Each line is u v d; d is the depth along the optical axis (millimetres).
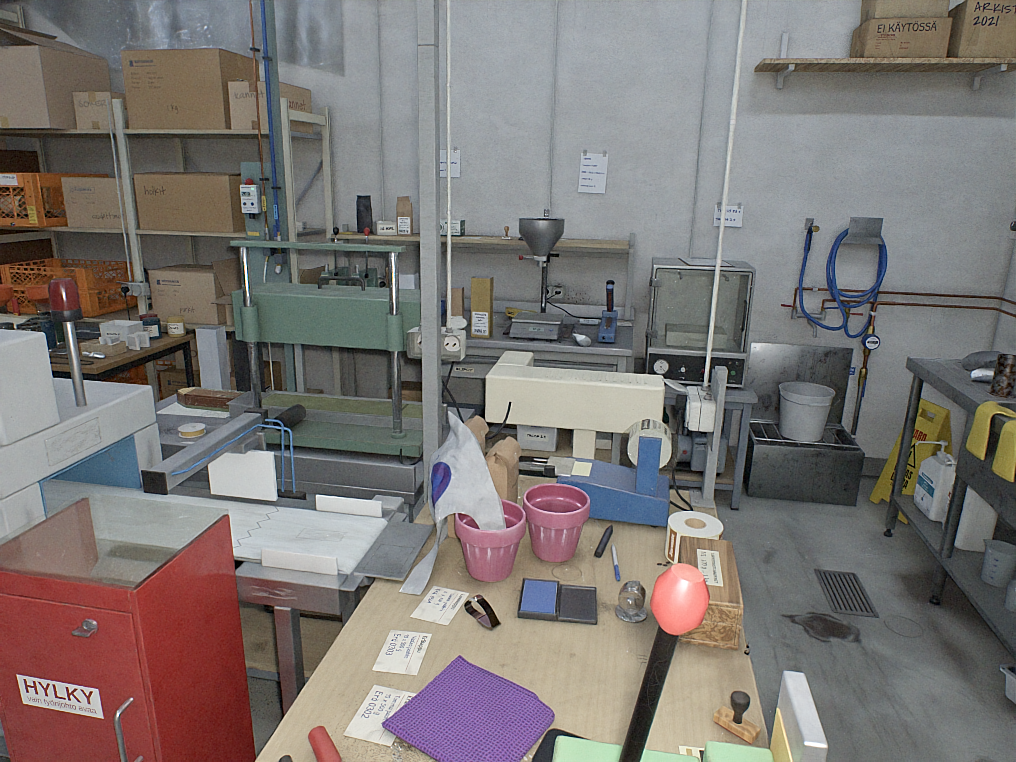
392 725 971
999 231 3525
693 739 977
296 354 3625
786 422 3692
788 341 3872
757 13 3461
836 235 3676
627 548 1485
